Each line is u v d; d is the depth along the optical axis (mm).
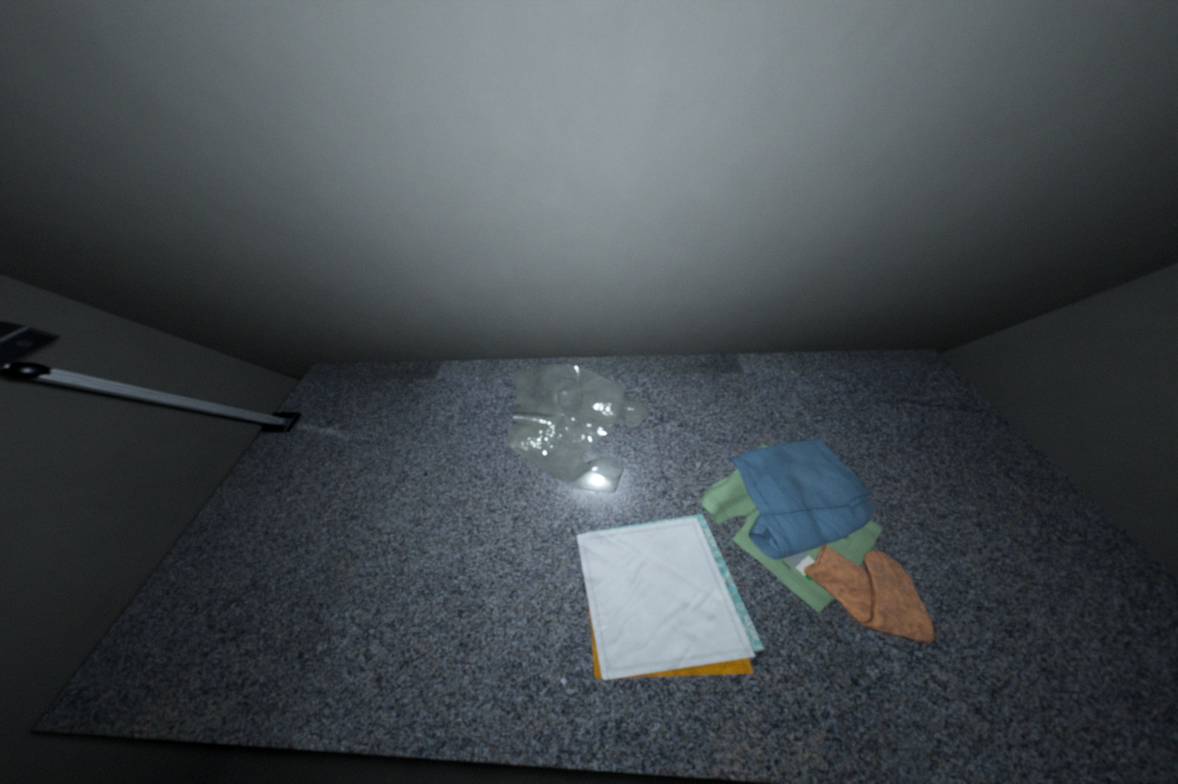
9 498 479
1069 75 255
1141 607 337
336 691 336
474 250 439
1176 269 477
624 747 297
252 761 733
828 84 259
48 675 505
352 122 284
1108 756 275
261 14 219
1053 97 269
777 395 546
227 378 775
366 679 340
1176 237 425
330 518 458
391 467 505
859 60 245
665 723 305
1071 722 289
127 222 388
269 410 872
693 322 638
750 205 371
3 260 451
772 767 283
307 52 238
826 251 446
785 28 227
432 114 278
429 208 372
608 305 575
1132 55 243
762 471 449
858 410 516
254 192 350
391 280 501
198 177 333
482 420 553
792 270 485
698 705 311
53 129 288
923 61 246
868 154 315
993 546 381
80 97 264
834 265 474
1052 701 298
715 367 597
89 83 255
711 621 351
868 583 354
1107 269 488
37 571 500
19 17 219
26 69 246
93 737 546
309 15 219
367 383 631
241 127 287
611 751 296
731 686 318
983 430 479
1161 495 498
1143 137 301
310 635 369
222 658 360
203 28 225
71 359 542
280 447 544
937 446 467
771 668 325
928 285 524
